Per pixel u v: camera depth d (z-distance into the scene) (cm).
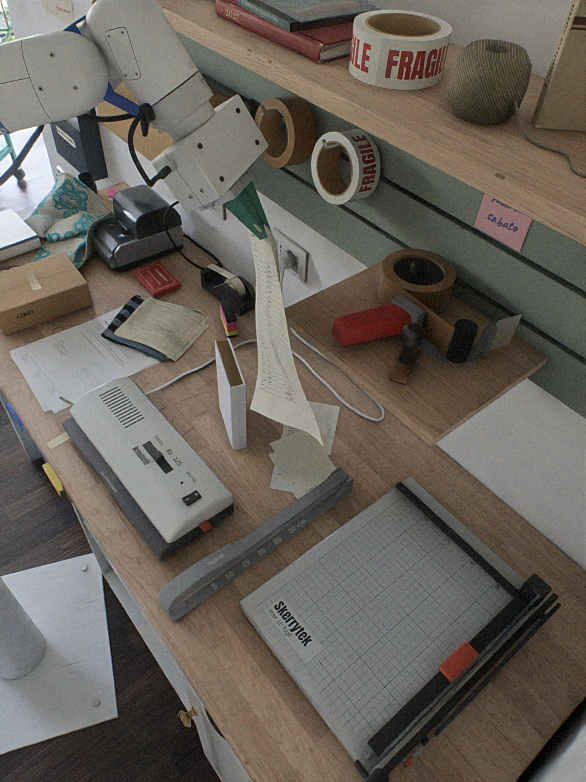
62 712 159.9
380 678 82.3
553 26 64.6
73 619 176.9
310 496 100.7
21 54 55.0
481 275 84.2
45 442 111.3
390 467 110.5
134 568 95.0
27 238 149.5
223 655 86.5
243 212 71.2
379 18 65.7
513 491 103.5
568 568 97.9
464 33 73.0
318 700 80.1
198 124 64.5
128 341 128.7
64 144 188.2
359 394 122.8
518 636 83.7
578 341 76.6
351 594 90.4
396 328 79.5
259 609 88.3
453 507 105.1
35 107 57.3
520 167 52.2
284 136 105.1
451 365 79.4
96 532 99.1
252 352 130.1
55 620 176.5
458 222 84.0
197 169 63.5
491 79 54.2
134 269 148.9
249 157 69.0
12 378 122.1
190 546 98.0
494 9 68.8
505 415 96.8
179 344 129.6
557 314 77.2
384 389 75.9
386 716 79.1
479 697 83.9
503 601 90.5
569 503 94.3
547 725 81.8
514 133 57.0
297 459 110.5
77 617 177.4
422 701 79.2
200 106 63.3
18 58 55.1
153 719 160.7
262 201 124.9
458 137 55.9
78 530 198.2
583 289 72.7
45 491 208.0
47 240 155.4
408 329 72.6
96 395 109.8
